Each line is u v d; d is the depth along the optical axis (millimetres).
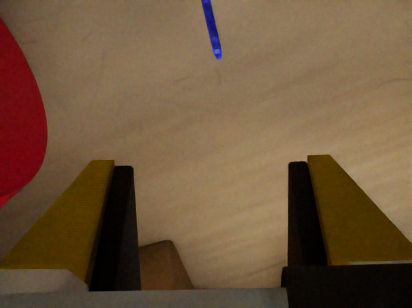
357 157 499
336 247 86
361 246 86
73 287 74
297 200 97
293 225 99
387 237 87
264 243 529
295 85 468
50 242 88
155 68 455
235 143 486
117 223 94
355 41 457
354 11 447
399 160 503
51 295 56
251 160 493
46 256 85
